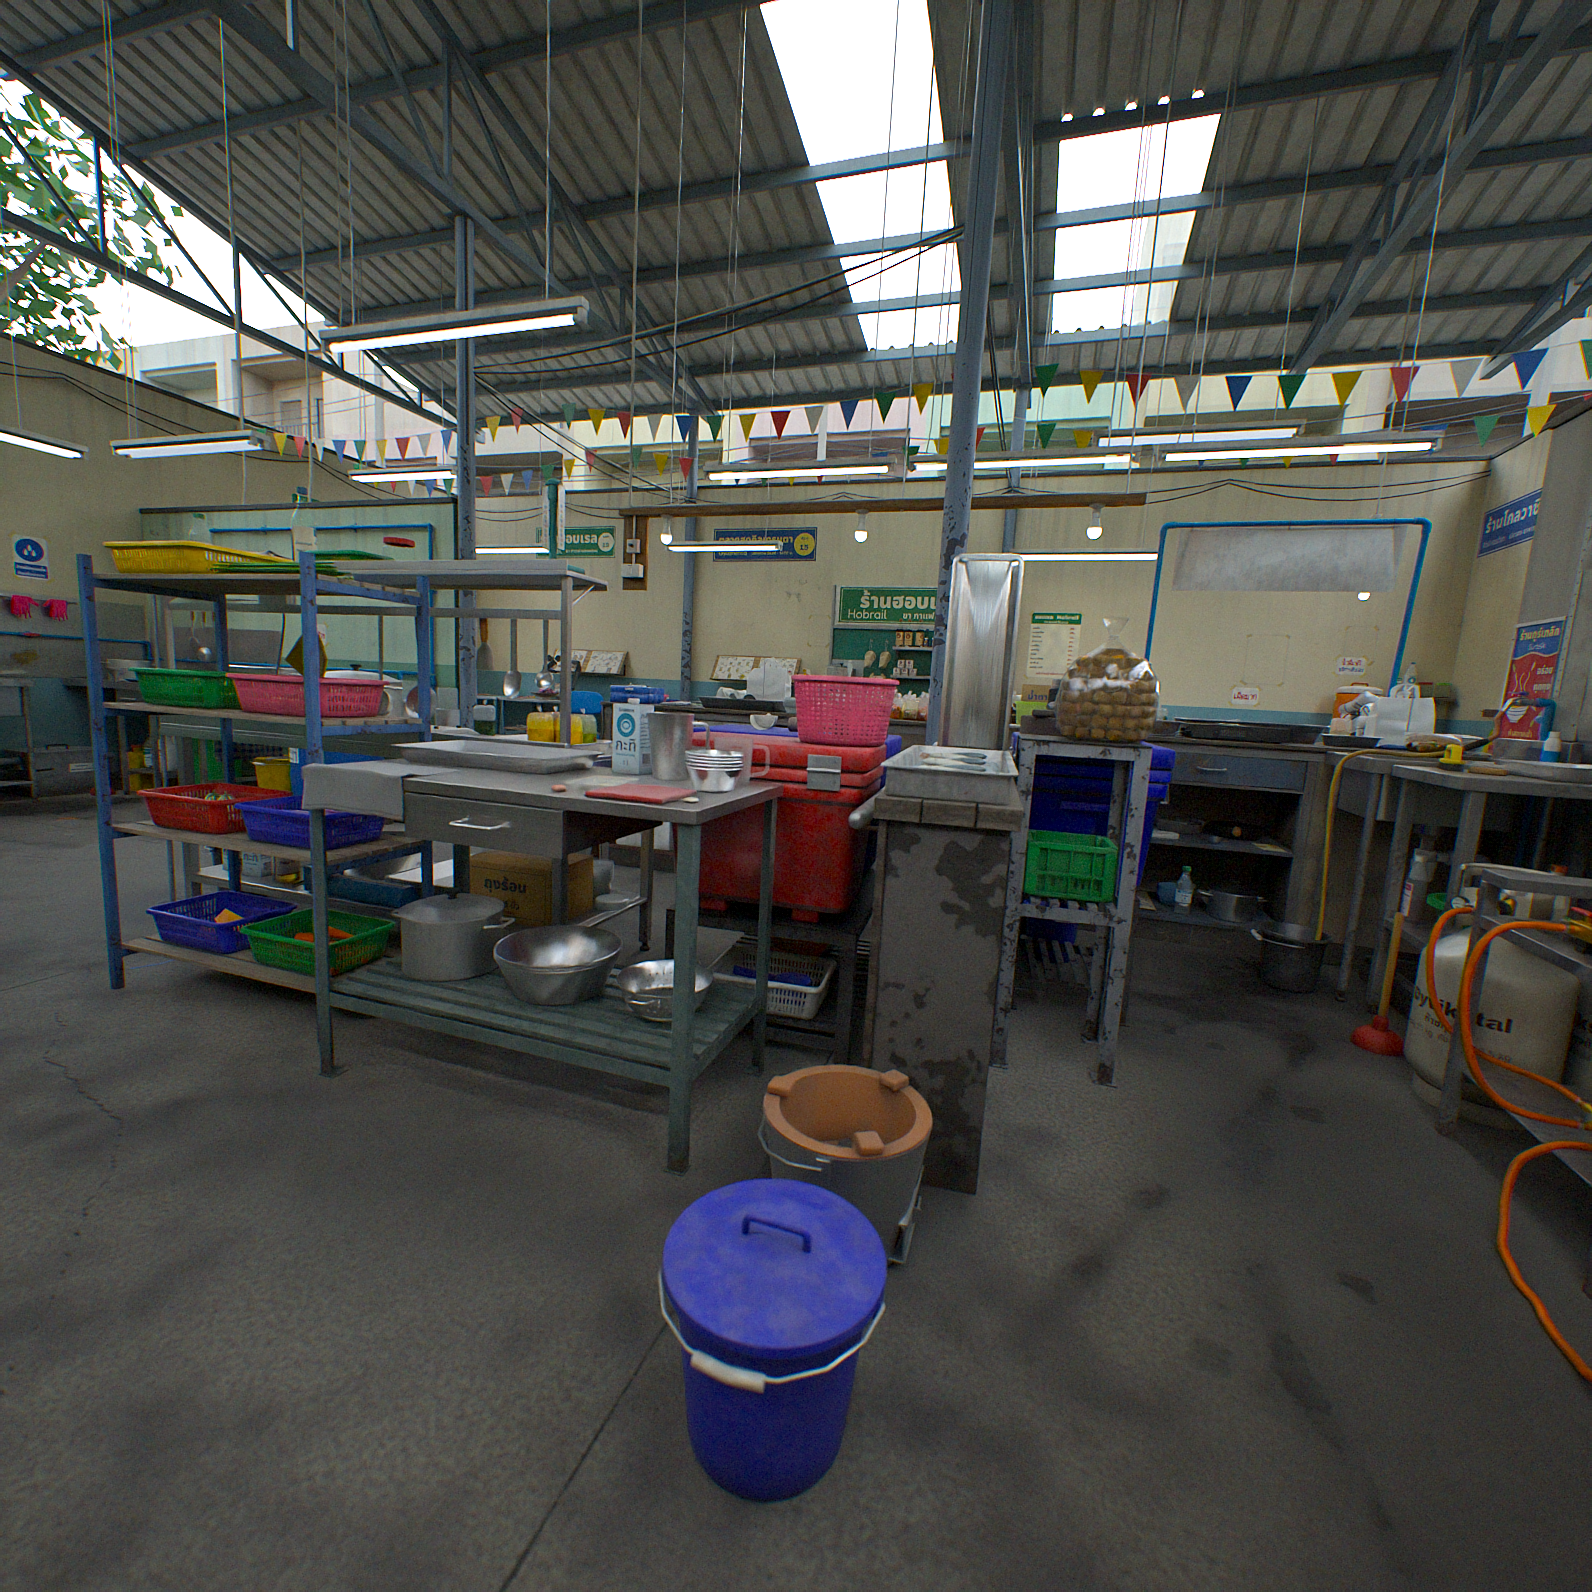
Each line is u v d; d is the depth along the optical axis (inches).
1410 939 96.41
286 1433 40.17
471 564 89.79
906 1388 44.71
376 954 91.43
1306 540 141.34
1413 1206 64.10
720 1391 36.97
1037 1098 78.40
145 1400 41.55
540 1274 51.79
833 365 292.78
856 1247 40.97
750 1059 83.41
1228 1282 54.41
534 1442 40.39
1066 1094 79.52
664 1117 71.36
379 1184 59.97
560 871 92.28
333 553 97.92
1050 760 91.92
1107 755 78.10
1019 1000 104.01
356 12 183.70
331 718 82.28
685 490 326.53
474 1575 34.29
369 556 98.86
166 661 109.88
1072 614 282.44
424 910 77.43
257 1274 50.51
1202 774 128.36
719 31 178.32
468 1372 44.24
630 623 342.69
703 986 74.65
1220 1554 36.77
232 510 226.79
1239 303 243.00
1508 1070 75.60
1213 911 134.15
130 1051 78.12
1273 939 113.42
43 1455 38.42
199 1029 83.55
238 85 206.98
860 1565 35.49
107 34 193.87
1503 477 230.17
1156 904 141.12
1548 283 221.72
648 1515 37.14
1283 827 137.39
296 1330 46.42
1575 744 96.93
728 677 322.96
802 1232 39.87
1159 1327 50.11
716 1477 38.53
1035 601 286.14
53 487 218.52
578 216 231.86
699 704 166.39
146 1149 62.72
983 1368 46.33
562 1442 40.47
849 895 81.75
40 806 198.91
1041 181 207.75
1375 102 177.13
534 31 184.42
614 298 276.64
